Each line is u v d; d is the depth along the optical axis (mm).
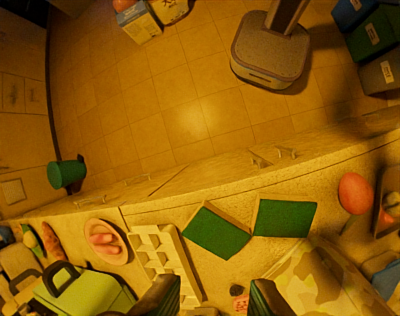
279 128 1002
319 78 906
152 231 253
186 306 275
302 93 944
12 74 764
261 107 1002
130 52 1077
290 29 611
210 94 1039
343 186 199
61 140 1298
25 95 913
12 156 765
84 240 333
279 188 243
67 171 1043
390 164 201
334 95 903
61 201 893
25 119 914
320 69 894
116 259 303
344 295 106
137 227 257
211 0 929
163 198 276
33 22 878
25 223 403
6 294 221
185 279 272
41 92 1094
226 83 1014
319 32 845
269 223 221
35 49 973
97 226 304
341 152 219
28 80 936
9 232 439
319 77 905
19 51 794
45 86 1141
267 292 53
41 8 1008
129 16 737
